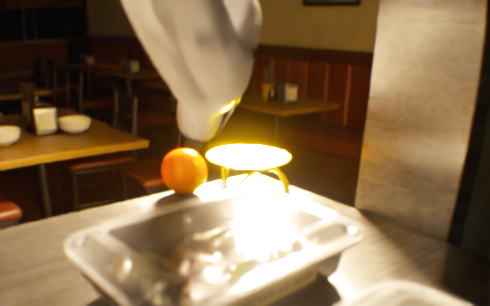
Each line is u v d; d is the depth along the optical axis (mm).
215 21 347
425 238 515
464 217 520
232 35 366
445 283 425
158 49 366
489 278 435
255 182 688
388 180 550
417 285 421
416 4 468
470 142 469
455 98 464
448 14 444
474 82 444
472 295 406
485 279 433
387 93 523
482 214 562
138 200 607
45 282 412
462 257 474
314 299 395
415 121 505
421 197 522
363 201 586
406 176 530
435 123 487
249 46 407
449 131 478
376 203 571
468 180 495
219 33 354
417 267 452
